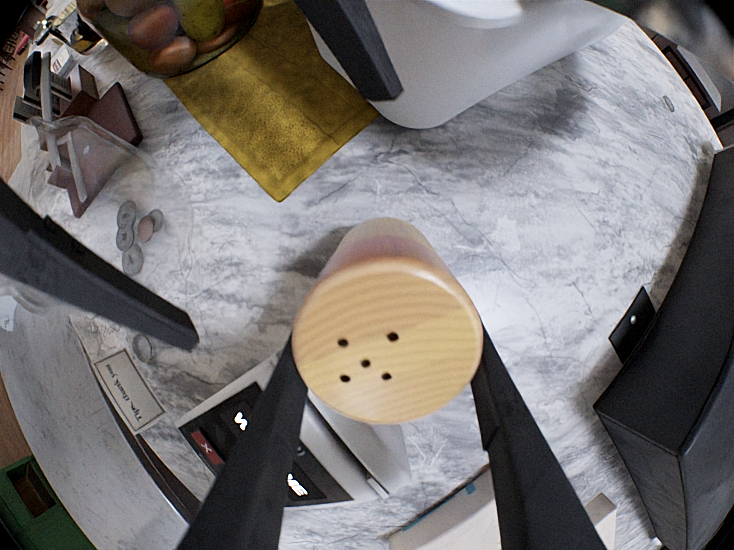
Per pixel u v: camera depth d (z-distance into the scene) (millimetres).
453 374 74
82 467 237
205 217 191
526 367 189
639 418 133
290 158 187
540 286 189
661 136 189
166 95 192
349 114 187
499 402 64
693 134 189
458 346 71
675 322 155
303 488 136
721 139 645
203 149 191
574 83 190
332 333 72
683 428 93
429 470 188
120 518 236
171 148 192
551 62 179
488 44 90
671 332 154
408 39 93
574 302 189
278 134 187
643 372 158
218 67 188
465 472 188
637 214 189
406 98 144
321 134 187
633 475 173
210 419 150
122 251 191
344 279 67
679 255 188
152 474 243
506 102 190
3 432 1116
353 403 78
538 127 190
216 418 147
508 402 64
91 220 192
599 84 190
